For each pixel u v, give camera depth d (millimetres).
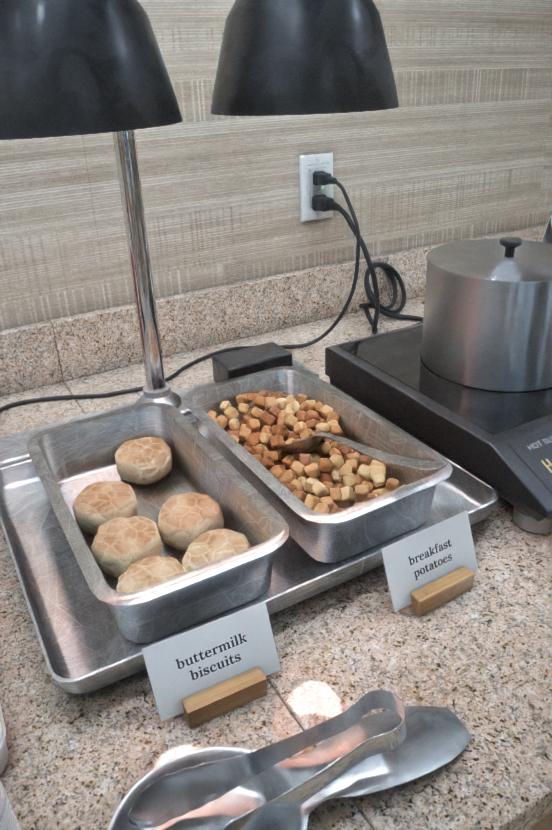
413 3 1125
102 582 522
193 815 431
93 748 480
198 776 423
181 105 1003
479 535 681
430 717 483
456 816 424
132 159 725
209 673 506
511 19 1238
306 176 1150
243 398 836
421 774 439
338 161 1176
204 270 1132
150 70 458
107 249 1035
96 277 1044
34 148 925
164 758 471
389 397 833
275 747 430
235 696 501
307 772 435
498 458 684
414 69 1178
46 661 505
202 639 503
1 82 422
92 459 780
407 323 1238
